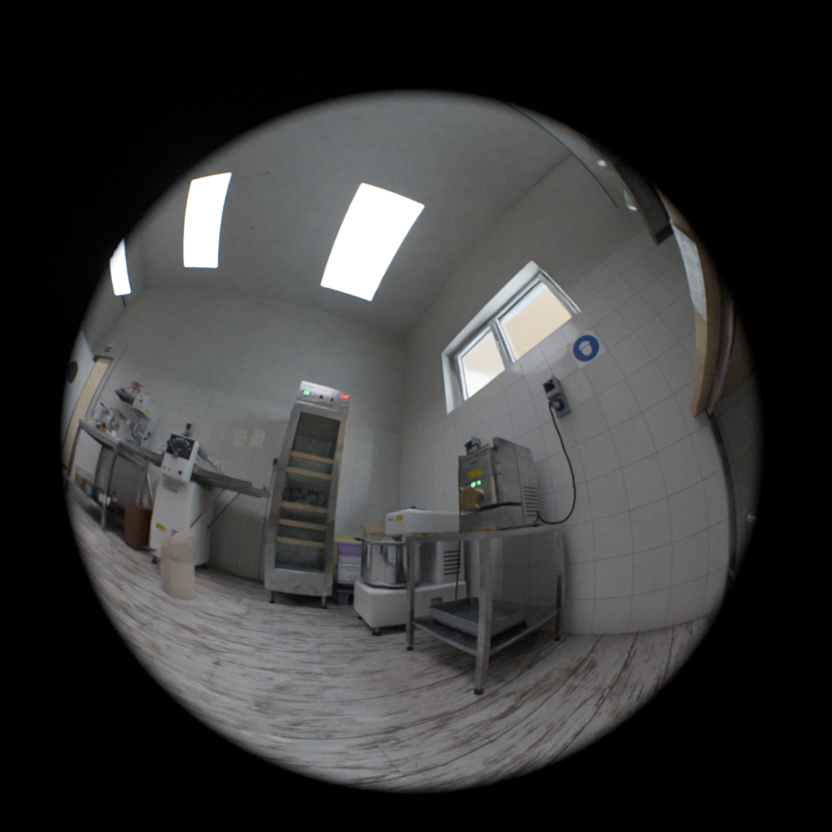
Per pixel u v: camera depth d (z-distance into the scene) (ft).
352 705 1.006
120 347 3.155
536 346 4.259
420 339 10.741
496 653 2.108
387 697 1.228
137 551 1.952
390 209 3.774
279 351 8.564
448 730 0.666
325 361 9.616
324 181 4.062
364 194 3.244
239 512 5.691
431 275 9.138
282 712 0.588
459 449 6.142
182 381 5.632
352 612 4.177
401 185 4.752
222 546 4.909
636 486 2.016
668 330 1.475
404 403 10.662
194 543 3.474
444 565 4.257
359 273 5.741
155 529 2.528
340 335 10.663
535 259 4.270
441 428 7.223
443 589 3.934
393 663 2.038
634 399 2.208
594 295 2.796
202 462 5.139
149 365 4.580
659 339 1.679
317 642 2.354
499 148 2.377
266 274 7.898
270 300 9.220
